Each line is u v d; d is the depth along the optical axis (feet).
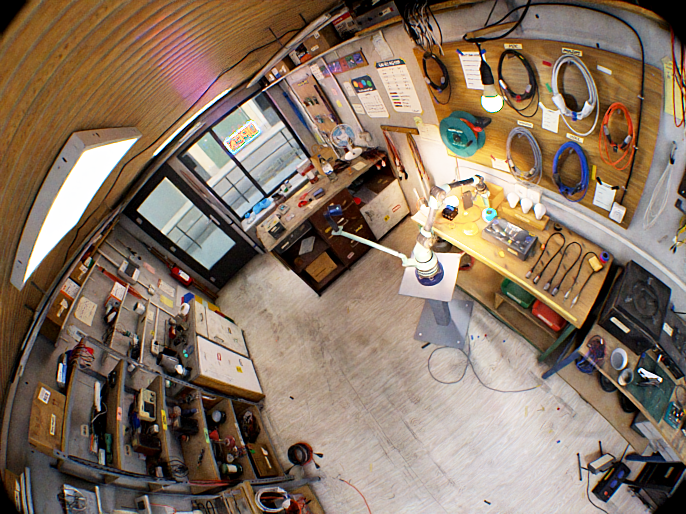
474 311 6.047
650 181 1.200
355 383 6.484
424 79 3.761
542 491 2.328
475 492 3.208
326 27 3.427
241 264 13.193
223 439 5.302
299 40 2.758
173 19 0.820
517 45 1.757
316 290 9.006
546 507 1.960
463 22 2.091
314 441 5.825
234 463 4.678
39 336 2.456
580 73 1.301
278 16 2.199
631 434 1.430
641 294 1.549
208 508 2.637
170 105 3.092
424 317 6.679
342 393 6.461
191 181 9.522
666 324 1.193
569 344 3.697
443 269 4.435
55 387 2.226
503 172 3.981
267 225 7.041
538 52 1.592
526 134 2.692
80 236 4.268
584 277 2.686
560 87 1.723
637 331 1.486
